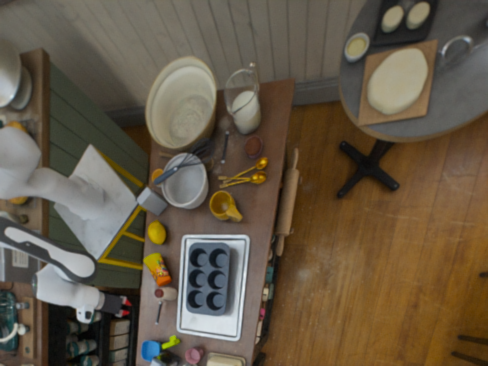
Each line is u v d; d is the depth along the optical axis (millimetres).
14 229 556
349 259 1592
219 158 878
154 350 1068
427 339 1495
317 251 1653
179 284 981
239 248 889
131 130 2044
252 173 844
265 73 1410
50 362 1457
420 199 1429
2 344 1406
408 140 827
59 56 1475
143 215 1973
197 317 981
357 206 1543
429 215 1423
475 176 1335
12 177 751
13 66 1061
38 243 588
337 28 1131
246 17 1134
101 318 1793
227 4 1092
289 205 894
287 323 1777
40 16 1252
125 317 2168
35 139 1178
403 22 779
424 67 747
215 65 1401
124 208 1020
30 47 1439
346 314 1635
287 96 780
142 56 1403
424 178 1412
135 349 2230
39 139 1169
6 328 1372
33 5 1203
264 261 864
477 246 1365
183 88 824
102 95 1753
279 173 814
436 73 767
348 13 1070
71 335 1867
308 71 1363
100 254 1094
